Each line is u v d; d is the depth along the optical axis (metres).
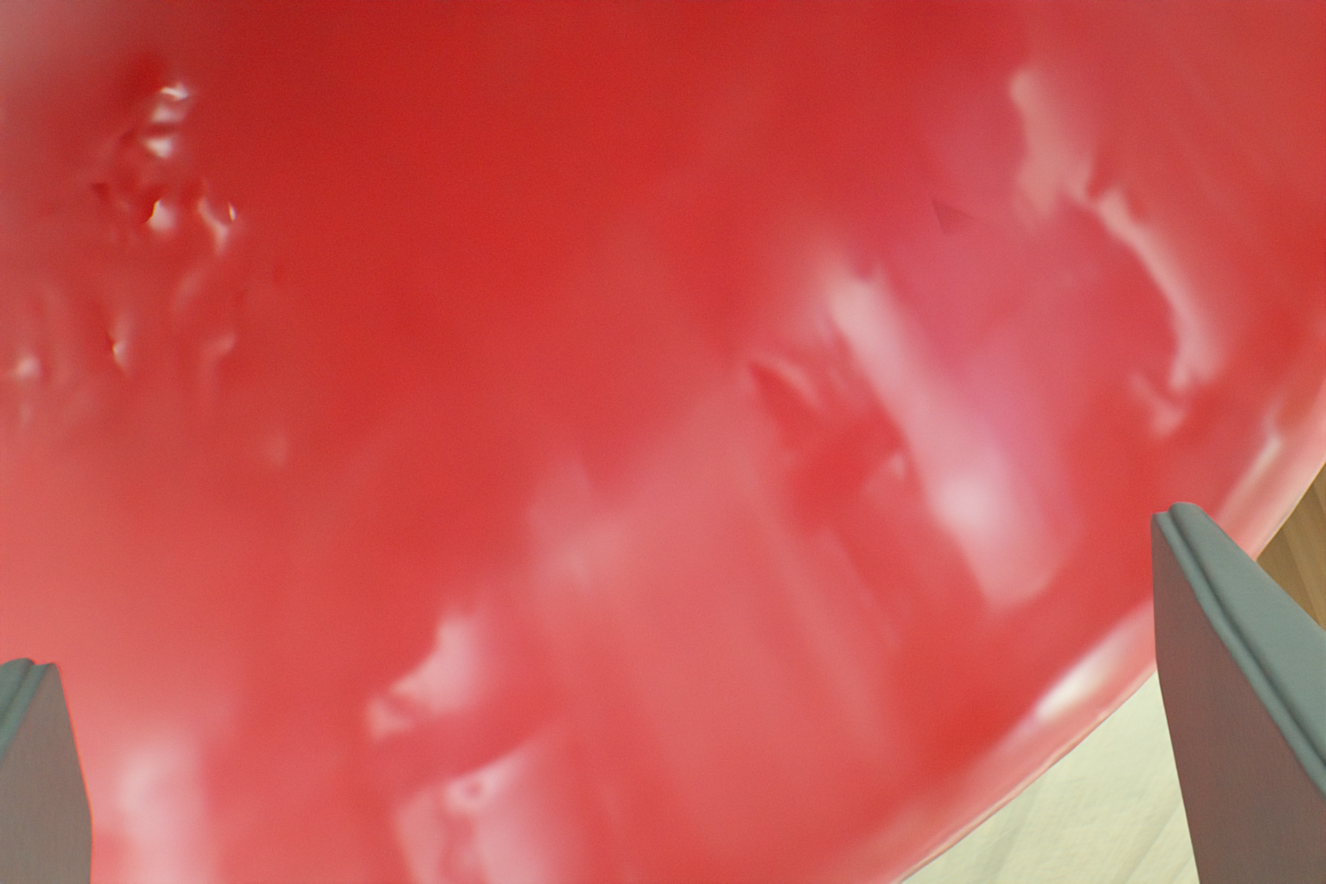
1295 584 0.234
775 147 0.221
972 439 0.203
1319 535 0.228
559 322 0.239
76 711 0.242
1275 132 0.161
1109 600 0.190
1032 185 0.193
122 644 0.244
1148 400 0.184
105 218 0.257
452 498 0.241
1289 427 0.169
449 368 0.245
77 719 0.241
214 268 0.255
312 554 0.245
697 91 0.228
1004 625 0.200
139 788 0.238
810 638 0.216
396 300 0.248
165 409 0.252
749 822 0.217
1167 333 0.181
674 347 0.231
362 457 0.246
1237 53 0.162
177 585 0.246
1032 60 0.189
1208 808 0.121
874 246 0.212
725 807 0.218
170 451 0.251
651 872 0.220
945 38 0.199
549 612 0.234
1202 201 0.173
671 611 0.226
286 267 0.253
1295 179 0.161
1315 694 0.107
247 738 0.239
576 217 0.239
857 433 0.214
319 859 0.233
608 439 0.234
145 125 0.258
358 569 0.243
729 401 0.226
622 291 0.235
